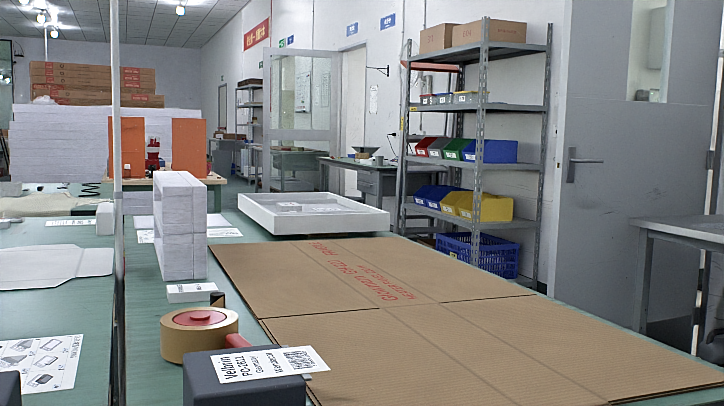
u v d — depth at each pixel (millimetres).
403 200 4891
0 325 985
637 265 2452
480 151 3948
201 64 21389
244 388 597
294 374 633
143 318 1040
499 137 4519
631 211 2666
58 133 6376
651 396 769
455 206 4242
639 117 2619
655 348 931
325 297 1166
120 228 1341
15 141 6223
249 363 658
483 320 1048
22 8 14437
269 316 1042
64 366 826
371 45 6799
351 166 5820
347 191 8170
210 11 14268
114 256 1513
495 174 4578
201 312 890
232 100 15483
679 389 785
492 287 1272
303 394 615
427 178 5397
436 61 4823
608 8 2460
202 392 585
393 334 966
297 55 7644
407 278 1329
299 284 1257
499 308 1122
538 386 781
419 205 4797
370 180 5359
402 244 1721
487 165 3881
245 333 978
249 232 1899
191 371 634
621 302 2705
